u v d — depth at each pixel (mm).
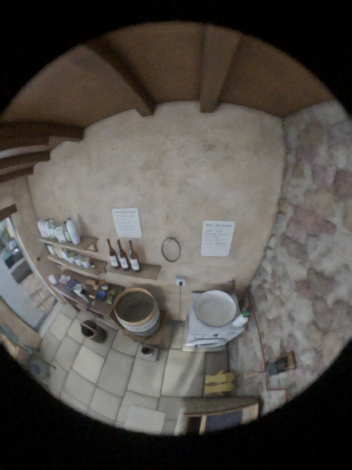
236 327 745
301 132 292
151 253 1045
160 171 736
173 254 1017
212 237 882
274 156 563
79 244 926
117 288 1324
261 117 448
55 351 572
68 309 1466
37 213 1119
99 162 743
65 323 1172
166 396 464
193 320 875
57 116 279
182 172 720
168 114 550
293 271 509
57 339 807
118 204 869
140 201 843
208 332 752
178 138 627
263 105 353
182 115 545
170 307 1459
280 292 574
